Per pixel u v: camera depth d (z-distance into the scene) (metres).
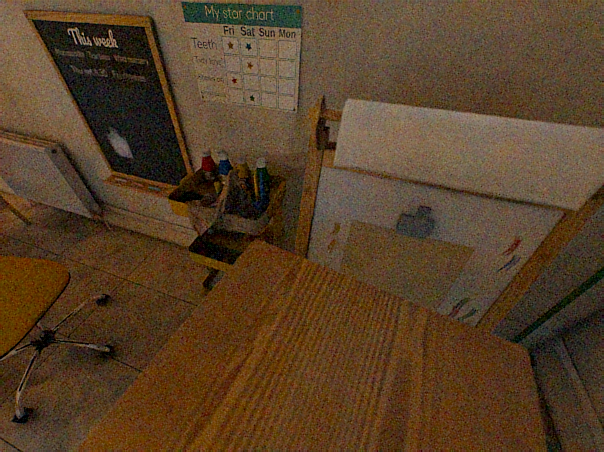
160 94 1.055
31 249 1.778
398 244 0.660
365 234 0.678
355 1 0.672
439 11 0.632
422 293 0.710
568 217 0.504
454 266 0.639
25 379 1.078
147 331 1.363
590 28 0.570
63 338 1.206
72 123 1.383
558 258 0.952
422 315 0.413
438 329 0.396
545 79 0.648
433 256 0.645
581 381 1.043
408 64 0.722
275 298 0.431
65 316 1.418
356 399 0.325
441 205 0.578
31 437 1.033
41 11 0.981
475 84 0.701
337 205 0.663
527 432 0.303
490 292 0.643
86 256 1.740
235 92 0.948
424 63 0.708
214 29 0.830
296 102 0.896
